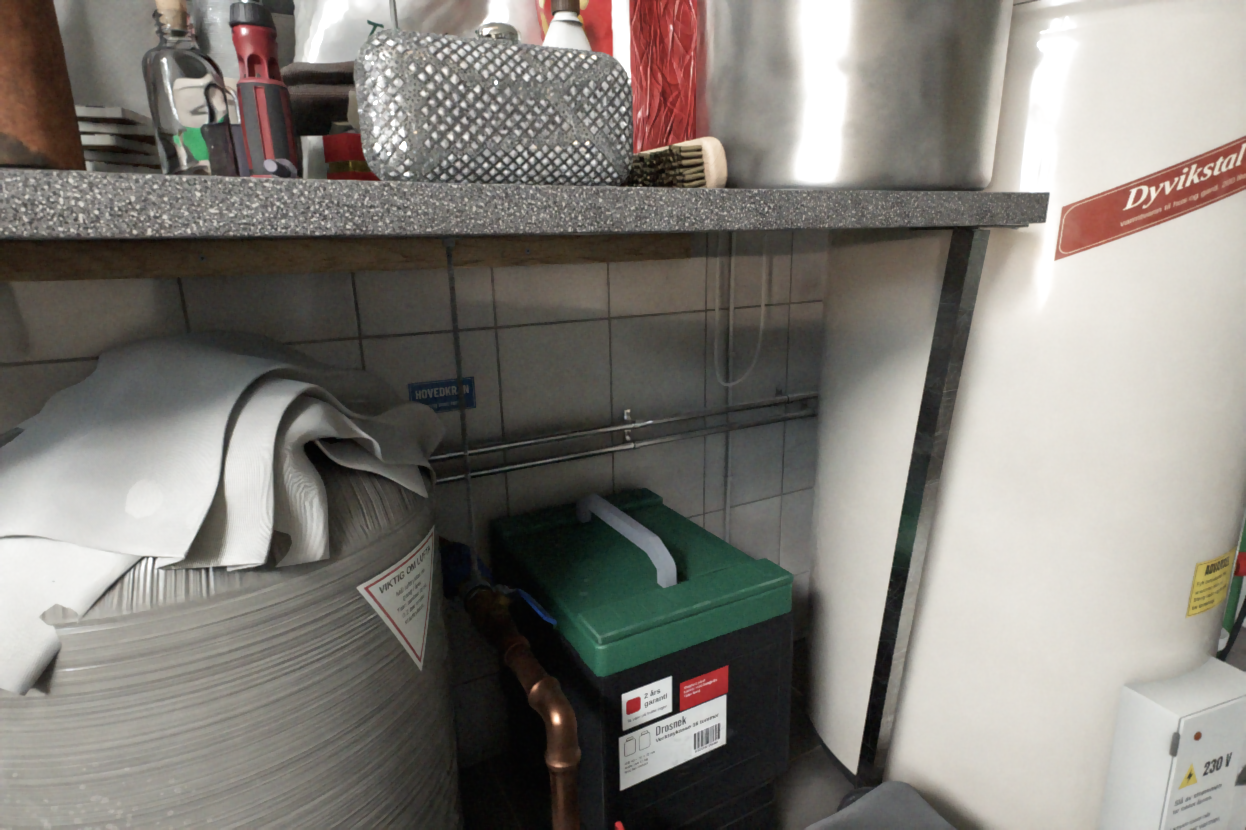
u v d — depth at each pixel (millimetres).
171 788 483
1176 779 859
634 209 479
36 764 462
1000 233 808
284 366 540
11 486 472
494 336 1082
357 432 552
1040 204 695
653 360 1234
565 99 496
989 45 617
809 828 744
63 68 369
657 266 1197
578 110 502
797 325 1382
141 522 463
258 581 484
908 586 871
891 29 583
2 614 436
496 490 1139
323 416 517
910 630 980
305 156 862
